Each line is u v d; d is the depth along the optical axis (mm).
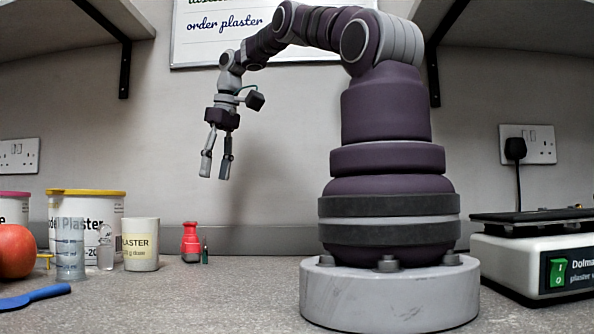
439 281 287
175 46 848
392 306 285
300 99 833
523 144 765
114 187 845
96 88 866
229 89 672
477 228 779
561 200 780
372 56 352
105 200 648
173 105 850
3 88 887
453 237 321
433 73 811
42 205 854
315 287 325
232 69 674
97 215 635
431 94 808
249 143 833
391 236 307
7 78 889
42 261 635
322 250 796
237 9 846
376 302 289
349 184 333
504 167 795
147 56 863
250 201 824
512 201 789
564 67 801
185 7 855
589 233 346
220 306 392
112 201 662
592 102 790
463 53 819
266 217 819
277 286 494
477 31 734
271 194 822
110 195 657
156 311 363
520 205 757
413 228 306
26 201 667
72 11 688
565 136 790
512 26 693
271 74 841
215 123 666
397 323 283
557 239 326
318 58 826
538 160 783
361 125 348
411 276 286
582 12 579
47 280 473
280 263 696
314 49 828
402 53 357
